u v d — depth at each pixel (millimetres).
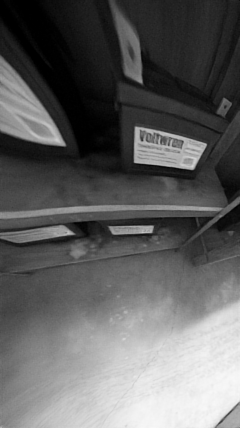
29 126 125
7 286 392
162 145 193
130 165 213
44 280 469
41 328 410
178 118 156
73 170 187
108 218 240
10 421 332
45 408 354
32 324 398
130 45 86
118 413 428
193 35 218
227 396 671
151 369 562
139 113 133
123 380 490
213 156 516
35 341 387
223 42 221
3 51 95
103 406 415
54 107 116
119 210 227
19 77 102
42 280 464
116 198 211
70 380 398
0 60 97
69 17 194
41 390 359
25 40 98
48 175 164
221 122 174
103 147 226
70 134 147
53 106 116
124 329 572
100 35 202
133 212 246
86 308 525
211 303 829
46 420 351
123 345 546
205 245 676
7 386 339
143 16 198
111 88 255
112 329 548
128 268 666
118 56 105
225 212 360
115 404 436
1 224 143
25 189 143
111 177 217
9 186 135
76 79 230
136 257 702
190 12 204
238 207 581
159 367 581
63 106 120
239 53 248
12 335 364
